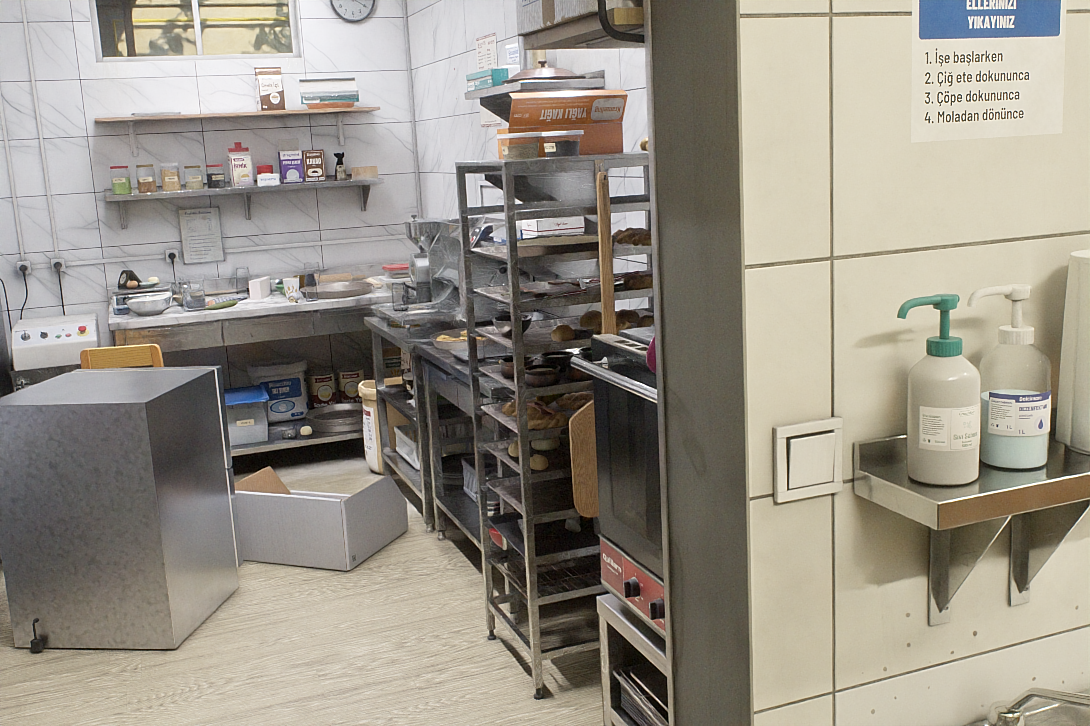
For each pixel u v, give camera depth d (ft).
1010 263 4.155
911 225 3.967
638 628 7.716
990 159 4.047
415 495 17.695
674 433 4.367
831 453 3.946
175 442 12.659
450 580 14.145
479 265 15.525
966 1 3.893
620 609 8.043
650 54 4.166
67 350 18.273
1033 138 4.103
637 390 6.661
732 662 4.136
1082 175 4.215
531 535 10.692
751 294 3.773
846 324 3.932
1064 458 4.012
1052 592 4.501
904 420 4.092
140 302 18.085
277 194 20.999
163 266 20.468
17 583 12.641
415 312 16.446
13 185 19.342
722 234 3.836
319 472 19.266
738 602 4.038
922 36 3.851
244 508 15.046
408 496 17.664
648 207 10.683
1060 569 4.497
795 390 3.898
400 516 15.840
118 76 19.697
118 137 19.853
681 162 4.052
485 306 15.651
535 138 11.135
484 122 17.649
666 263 4.260
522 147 10.355
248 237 20.932
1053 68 4.077
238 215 20.805
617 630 7.982
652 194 4.282
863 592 4.150
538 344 10.553
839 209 3.847
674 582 4.527
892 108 3.860
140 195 19.310
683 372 4.233
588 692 11.086
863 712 4.241
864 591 4.151
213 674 11.914
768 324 3.816
